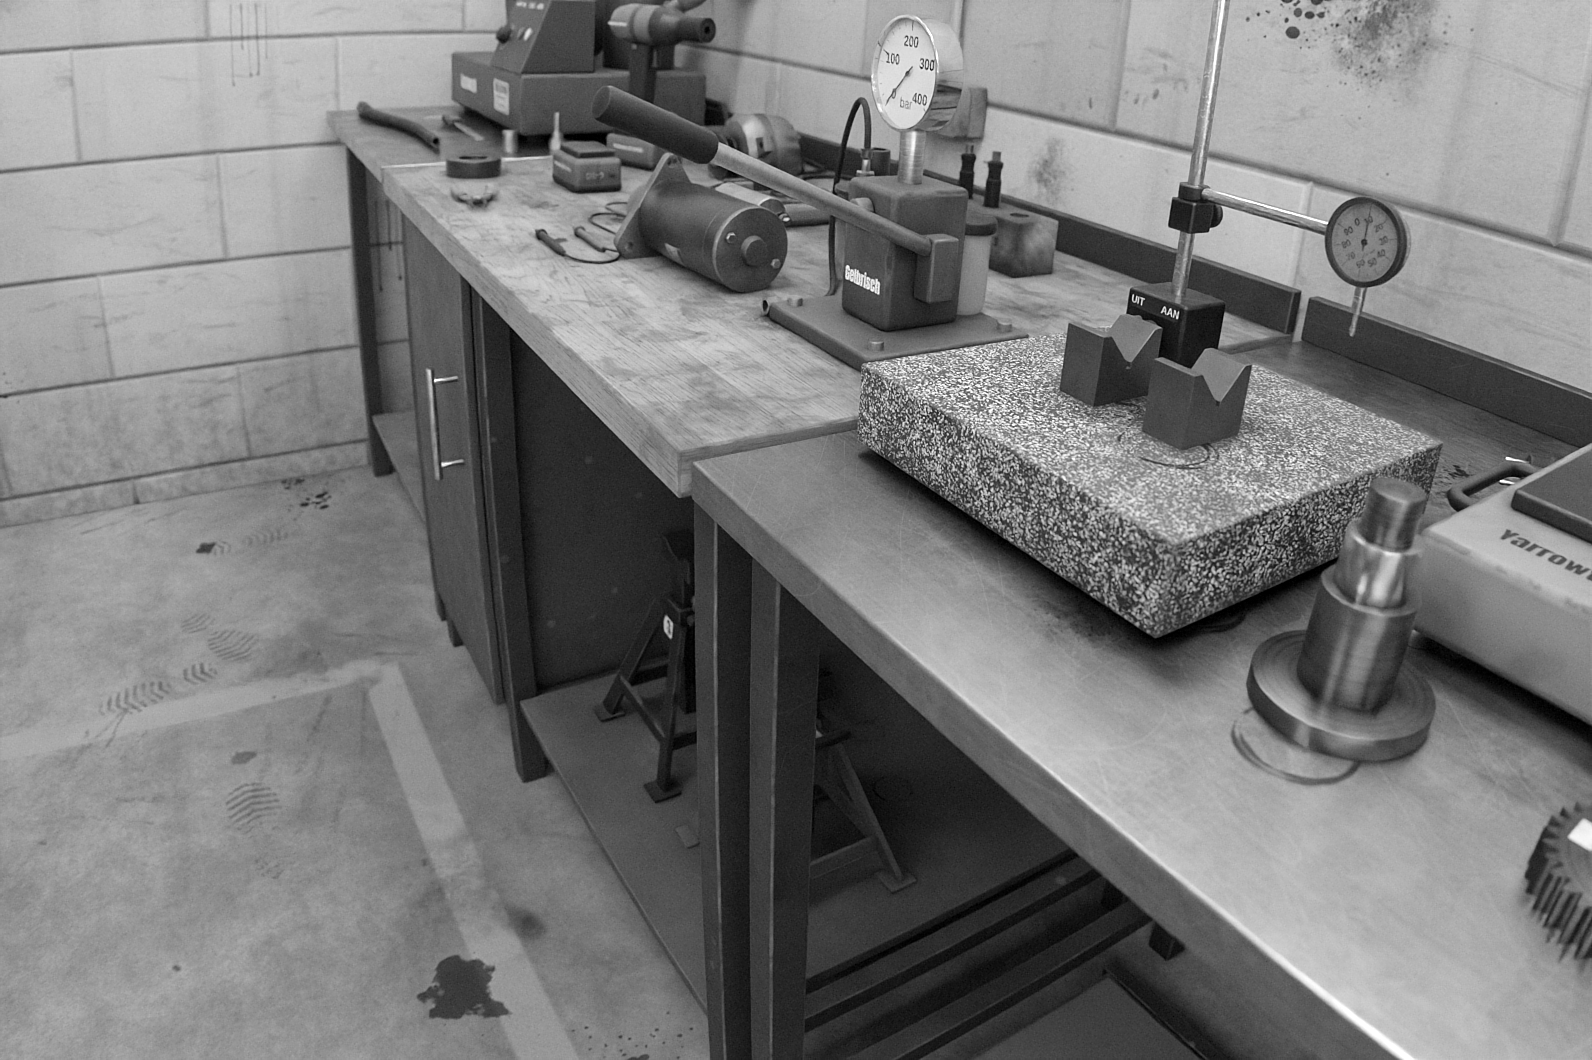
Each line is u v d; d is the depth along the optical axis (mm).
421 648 1935
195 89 2078
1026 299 1228
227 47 2093
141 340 2165
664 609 1493
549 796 1621
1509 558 550
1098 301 1249
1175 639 593
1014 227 1294
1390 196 1088
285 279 2339
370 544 2257
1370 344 1109
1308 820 457
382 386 2570
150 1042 1057
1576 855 406
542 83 1939
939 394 733
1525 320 985
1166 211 1336
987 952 1426
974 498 693
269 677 1777
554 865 1486
